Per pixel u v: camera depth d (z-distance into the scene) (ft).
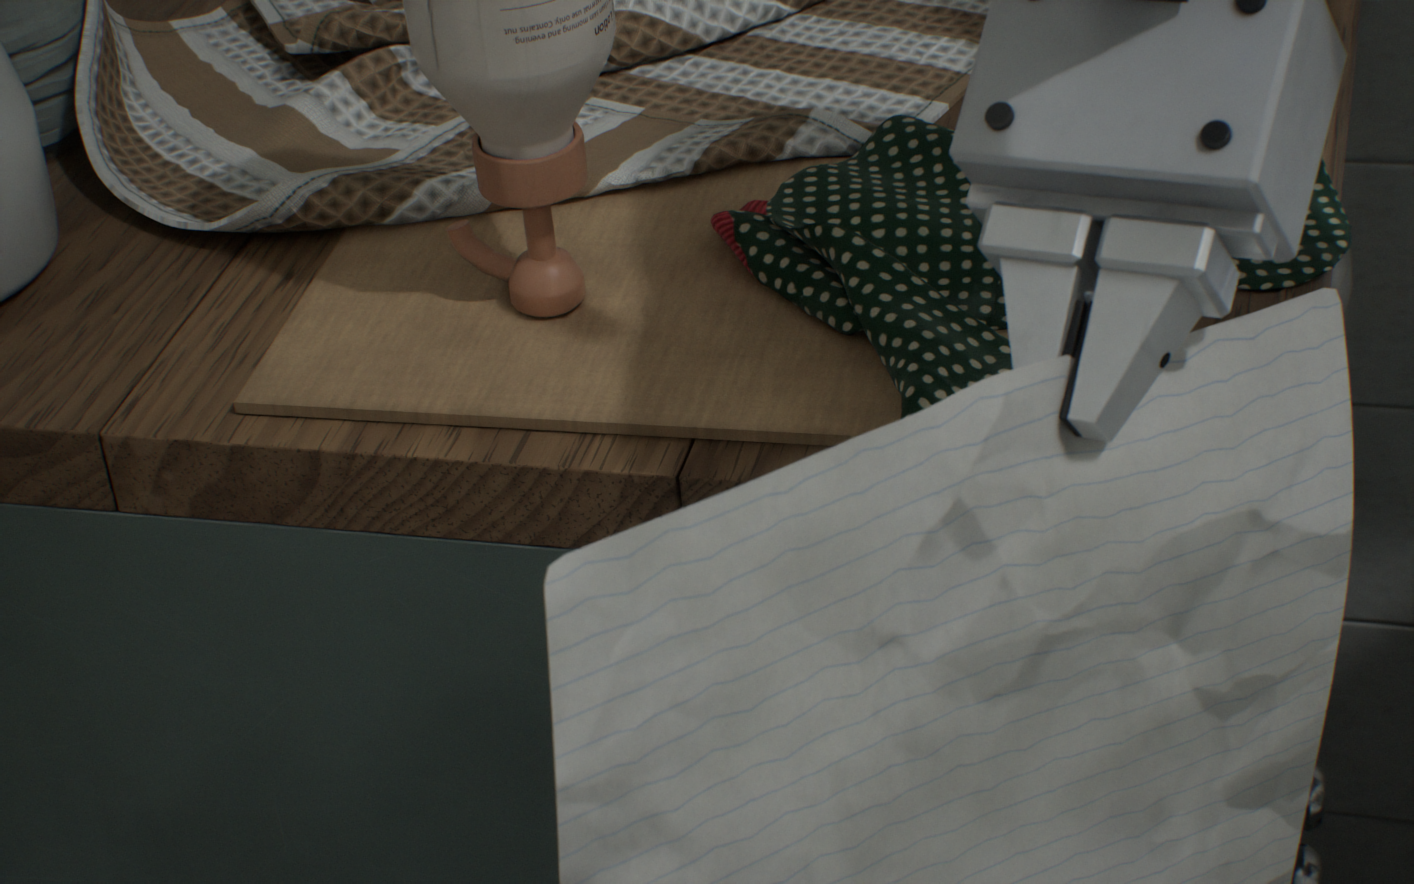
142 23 3.283
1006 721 1.857
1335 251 2.676
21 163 2.756
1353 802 5.311
